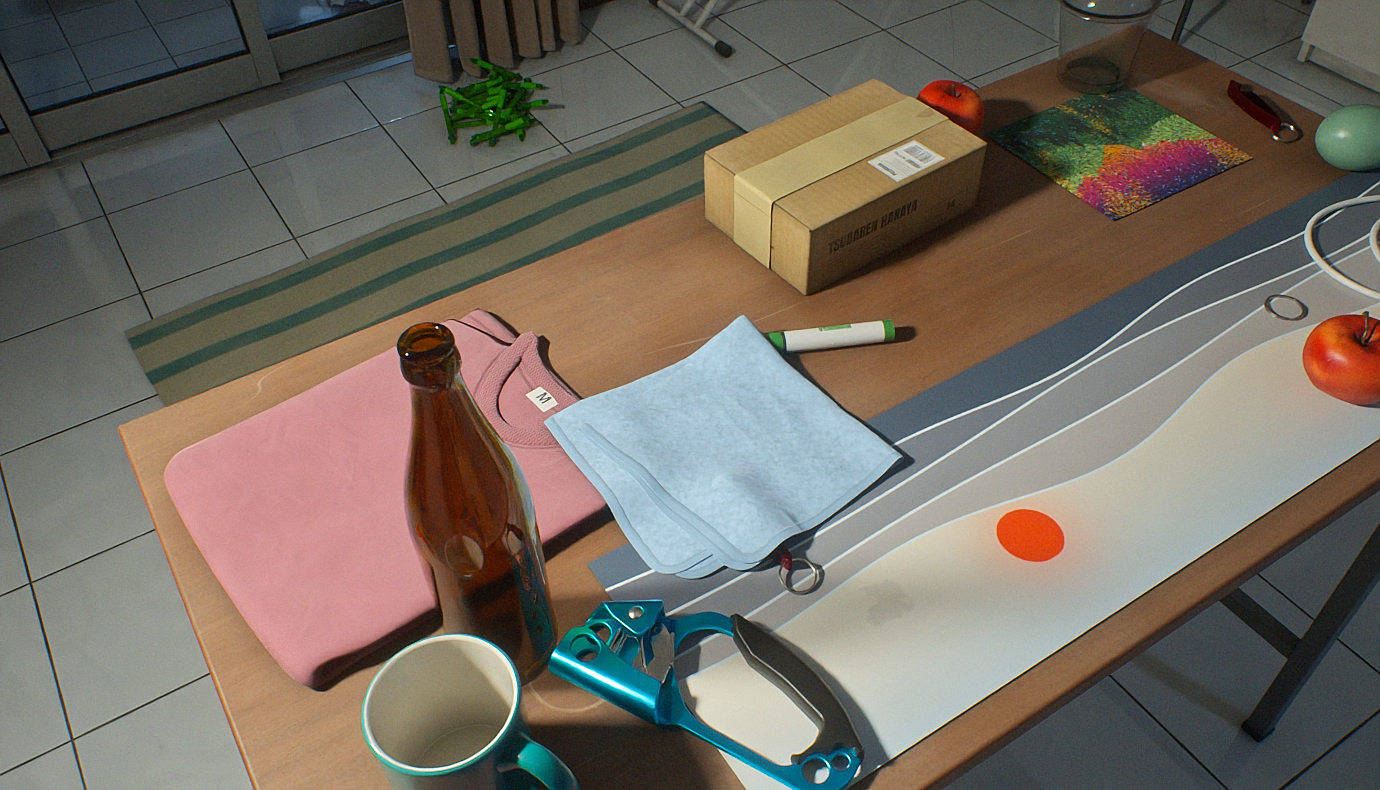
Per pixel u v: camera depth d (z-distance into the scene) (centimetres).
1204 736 142.6
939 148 94.2
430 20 248.0
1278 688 134.8
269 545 73.8
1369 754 140.3
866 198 89.5
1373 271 92.1
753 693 66.3
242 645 69.7
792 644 68.6
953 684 66.4
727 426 81.2
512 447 79.8
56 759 144.3
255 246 219.9
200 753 144.4
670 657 66.7
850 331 86.4
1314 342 80.4
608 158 237.2
